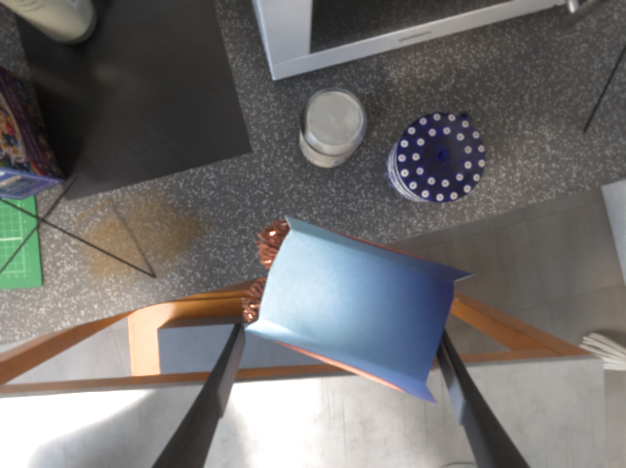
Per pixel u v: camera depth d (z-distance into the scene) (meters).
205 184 0.485
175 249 0.486
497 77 0.485
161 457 0.123
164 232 0.485
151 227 0.485
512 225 1.404
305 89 0.484
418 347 0.144
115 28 0.479
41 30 0.438
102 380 0.541
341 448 0.502
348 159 0.486
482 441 0.126
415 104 0.485
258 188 0.486
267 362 1.083
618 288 1.411
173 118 0.482
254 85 0.483
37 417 0.498
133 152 0.482
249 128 0.484
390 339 0.146
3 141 0.396
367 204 0.487
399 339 0.146
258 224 0.486
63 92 0.480
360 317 0.150
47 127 0.481
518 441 0.504
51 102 0.480
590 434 0.505
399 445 0.503
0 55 0.480
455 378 0.151
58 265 0.485
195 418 0.137
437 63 0.485
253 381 0.501
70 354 1.399
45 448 0.499
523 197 0.489
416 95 0.485
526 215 1.403
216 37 0.481
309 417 0.501
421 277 0.149
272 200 0.486
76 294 0.486
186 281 0.487
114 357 1.400
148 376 0.545
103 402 0.499
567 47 0.486
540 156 0.488
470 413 0.137
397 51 0.484
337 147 0.372
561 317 1.412
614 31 0.486
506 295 1.408
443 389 0.502
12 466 0.499
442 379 0.502
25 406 0.498
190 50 0.481
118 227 0.485
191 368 1.081
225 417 0.500
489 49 0.485
